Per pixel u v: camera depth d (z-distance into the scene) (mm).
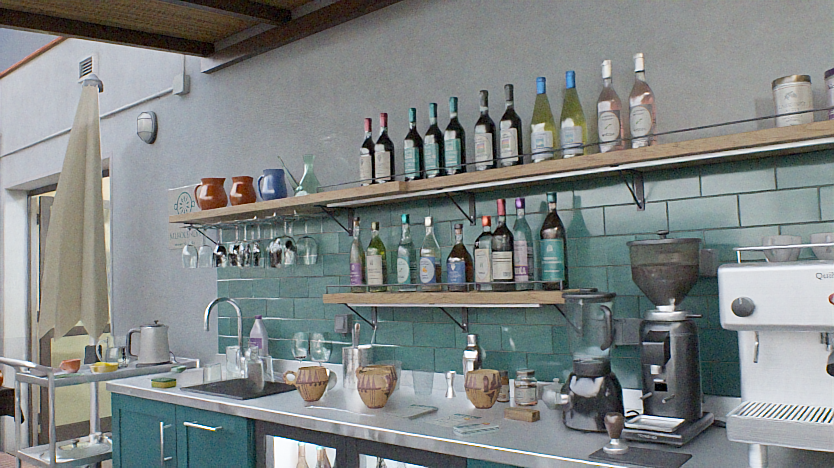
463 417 1962
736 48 1849
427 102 2552
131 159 3997
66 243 3494
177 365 3298
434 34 2538
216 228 3242
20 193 5416
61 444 3211
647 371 1699
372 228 2568
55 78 4748
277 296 3070
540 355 2205
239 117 3312
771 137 1572
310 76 2983
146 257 3854
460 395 2324
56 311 3426
